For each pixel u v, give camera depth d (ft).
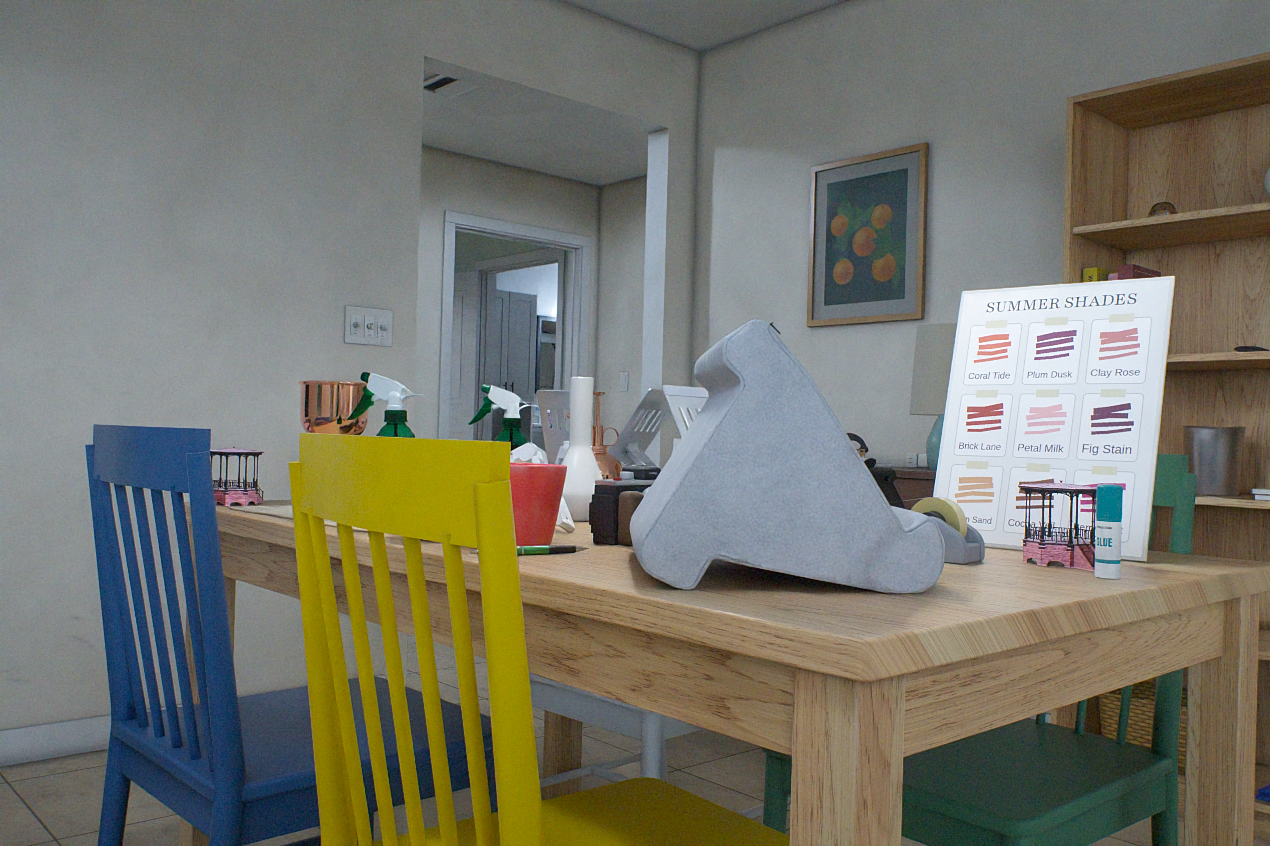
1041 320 4.627
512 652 2.423
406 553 2.718
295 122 10.374
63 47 8.997
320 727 3.405
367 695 3.104
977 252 10.963
